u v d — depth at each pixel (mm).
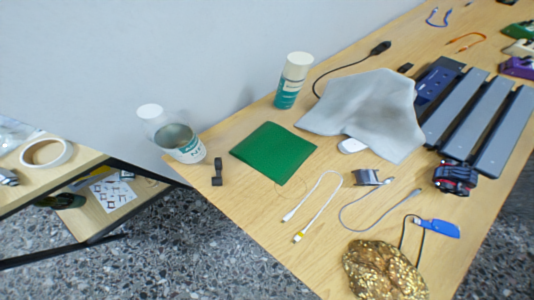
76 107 214
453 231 332
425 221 341
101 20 166
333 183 382
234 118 459
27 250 1008
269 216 347
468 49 624
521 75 547
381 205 362
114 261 992
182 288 942
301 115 468
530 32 624
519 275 1001
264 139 410
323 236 332
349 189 376
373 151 421
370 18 579
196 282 955
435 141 397
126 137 306
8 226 1064
